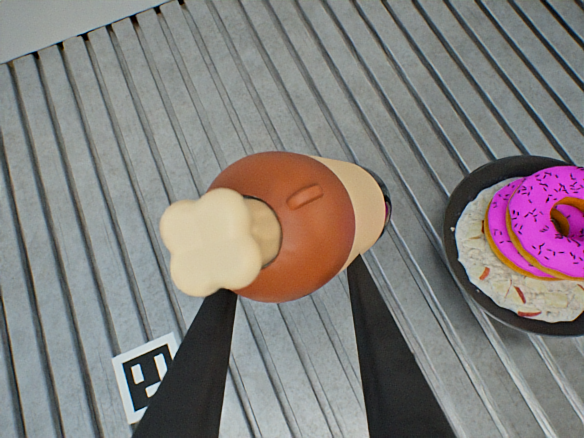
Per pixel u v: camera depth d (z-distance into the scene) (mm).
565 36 572
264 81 585
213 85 589
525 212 383
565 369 436
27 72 621
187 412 111
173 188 540
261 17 624
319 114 561
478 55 573
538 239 373
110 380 466
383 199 207
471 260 447
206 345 130
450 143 533
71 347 481
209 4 656
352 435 430
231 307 153
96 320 489
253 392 450
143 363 469
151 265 507
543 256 371
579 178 387
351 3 621
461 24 605
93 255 530
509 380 436
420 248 489
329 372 451
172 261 106
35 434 453
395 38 593
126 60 616
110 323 499
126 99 592
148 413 111
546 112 536
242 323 476
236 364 461
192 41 619
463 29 590
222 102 579
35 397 466
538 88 549
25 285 511
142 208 547
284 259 123
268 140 553
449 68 570
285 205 122
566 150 517
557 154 516
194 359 125
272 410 443
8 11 571
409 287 475
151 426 107
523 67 561
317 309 487
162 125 573
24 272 519
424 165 538
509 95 549
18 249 528
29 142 591
